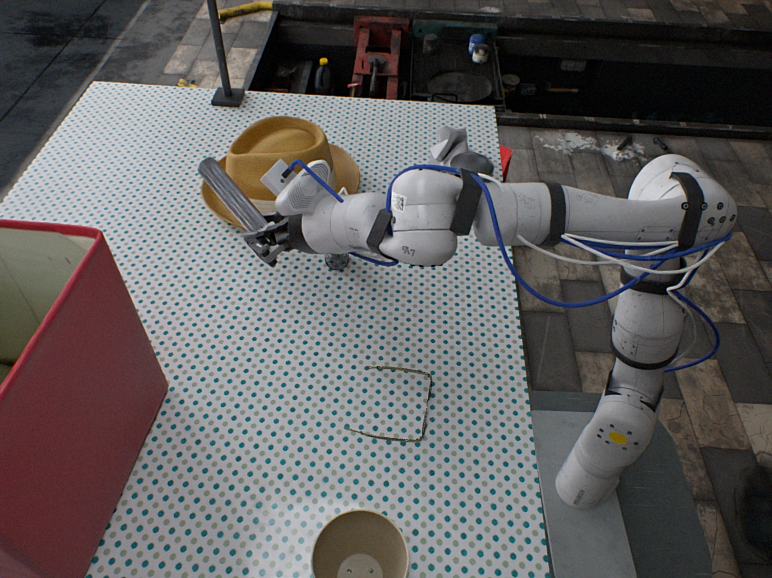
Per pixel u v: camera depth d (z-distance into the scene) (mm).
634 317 810
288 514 697
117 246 981
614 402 964
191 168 1126
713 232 673
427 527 692
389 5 3422
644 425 936
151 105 1266
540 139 2568
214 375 821
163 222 1024
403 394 811
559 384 1733
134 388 700
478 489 725
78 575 626
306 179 720
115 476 680
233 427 769
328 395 806
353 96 2772
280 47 3399
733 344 1853
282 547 672
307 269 961
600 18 3400
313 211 729
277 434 765
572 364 1782
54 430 548
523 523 699
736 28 3268
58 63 2861
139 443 732
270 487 718
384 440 764
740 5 3587
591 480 1081
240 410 786
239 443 754
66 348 552
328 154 1037
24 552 526
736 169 2469
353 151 1180
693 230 658
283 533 682
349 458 746
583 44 3300
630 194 730
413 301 923
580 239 647
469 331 887
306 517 695
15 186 1074
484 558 671
